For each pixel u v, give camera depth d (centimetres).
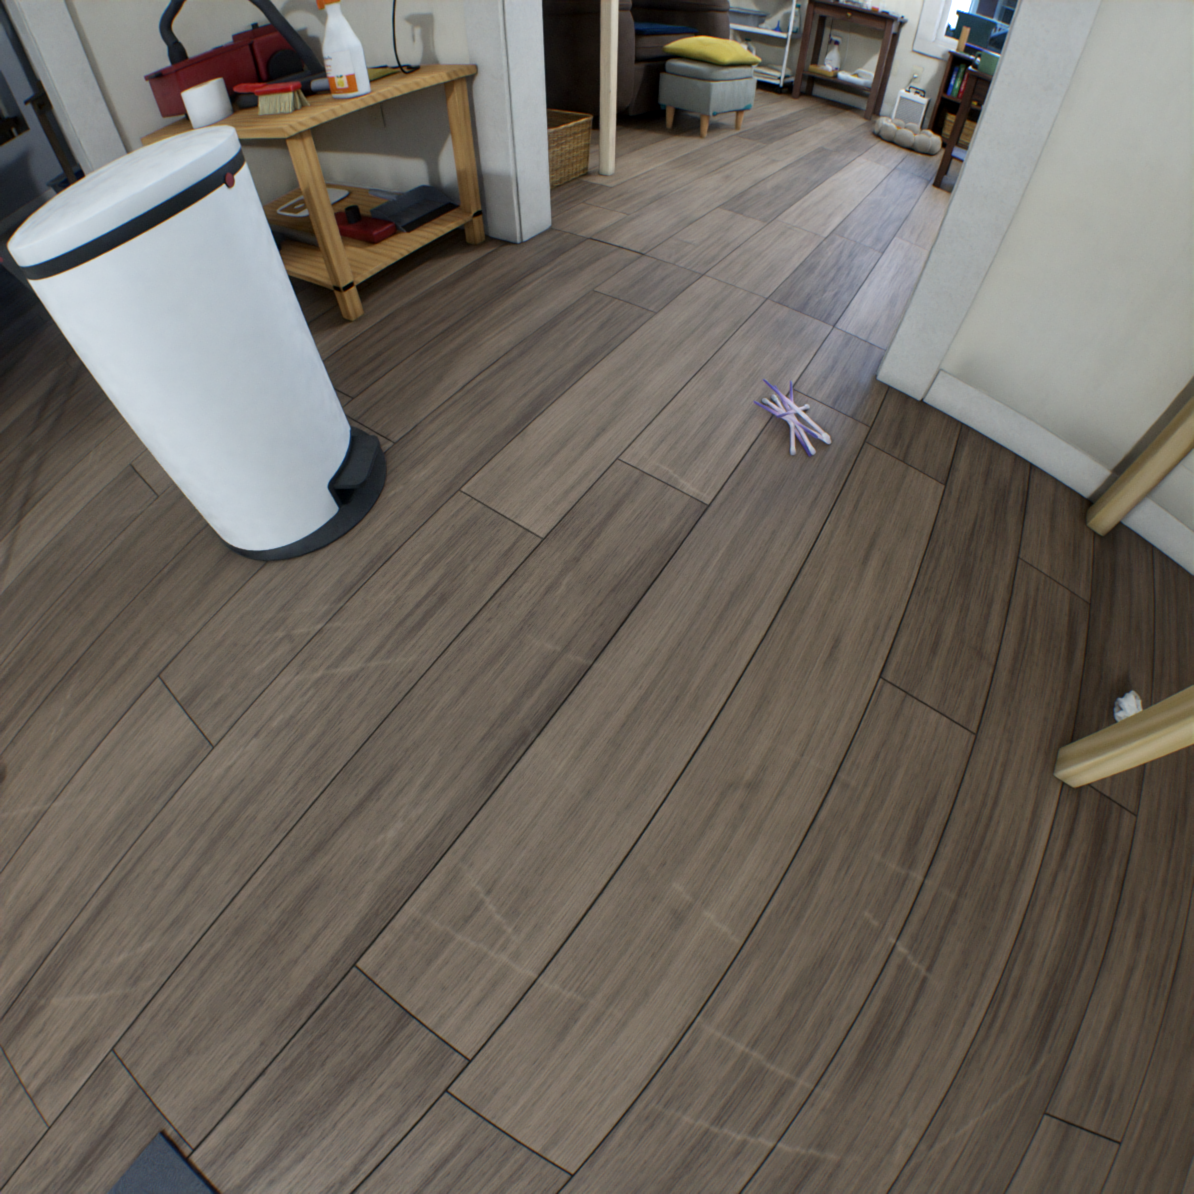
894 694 71.4
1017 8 42.1
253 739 68.8
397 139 131.2
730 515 88.0
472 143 115.7
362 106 85.5
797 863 60.3
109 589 81.8
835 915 56.6
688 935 56.5
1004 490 91.7
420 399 103.9
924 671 73.0
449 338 114.6
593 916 58.0
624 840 62.8
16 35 174.1
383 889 59.3
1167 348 61.6
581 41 169.8
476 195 127.9
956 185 69.8
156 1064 43.8
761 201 159.3
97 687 71.9
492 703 72.2
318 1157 40.3
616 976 54.2
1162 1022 40.3
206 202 43.7
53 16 62.7
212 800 63.9
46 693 70.8
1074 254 64.0
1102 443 82.2
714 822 63.6
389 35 102.3
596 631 77.6
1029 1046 43.6
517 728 70.4
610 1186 40.2
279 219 140.3
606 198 156.9
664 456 94.8
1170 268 53.2
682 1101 45.8
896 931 54.7
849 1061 46.7
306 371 70.1
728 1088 46.3
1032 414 89.8
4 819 58.6
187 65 85.7
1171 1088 34.5
